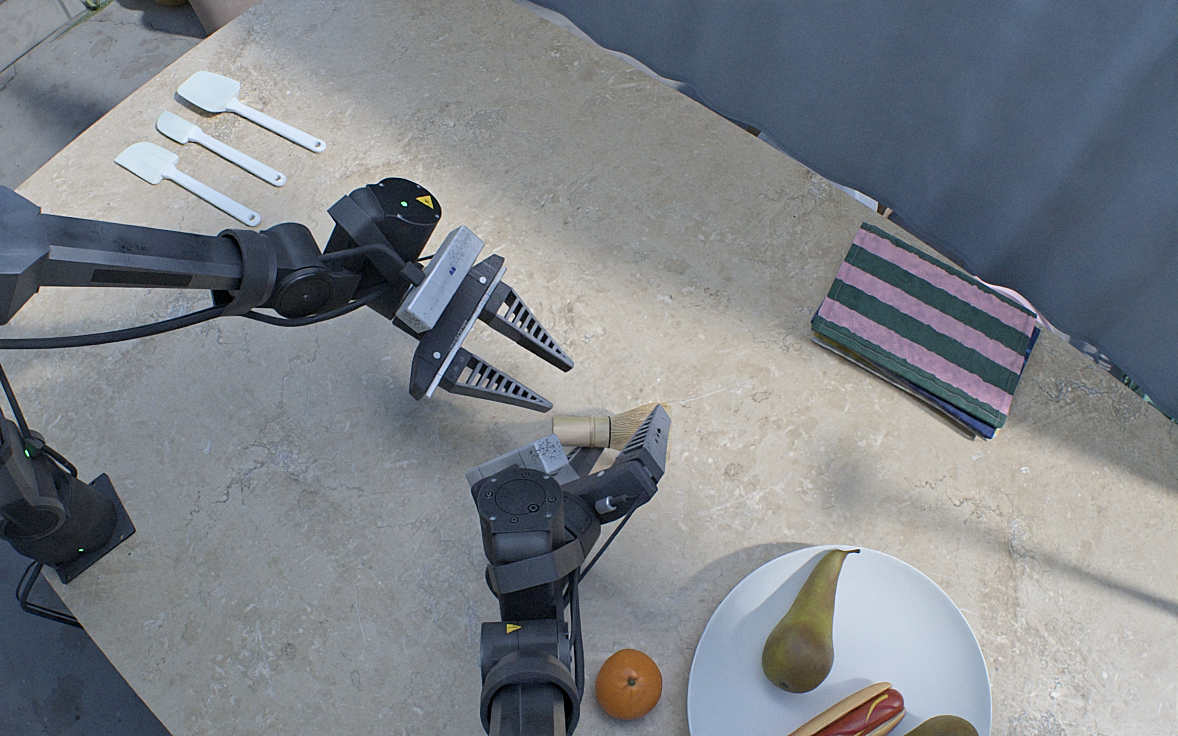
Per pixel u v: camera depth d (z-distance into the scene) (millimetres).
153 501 719
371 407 770
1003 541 724
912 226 885
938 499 742
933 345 784
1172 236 648
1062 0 568
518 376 789
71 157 913
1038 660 671
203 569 692
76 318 807
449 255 603
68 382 772
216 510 718
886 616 678
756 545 719
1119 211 680
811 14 761
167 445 745
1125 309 755
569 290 835
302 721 637
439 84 968
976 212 808
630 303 830
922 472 754
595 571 705
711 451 759
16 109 1928
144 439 747
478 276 672
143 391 770
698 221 881
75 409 758
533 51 998
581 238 865
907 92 757
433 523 721
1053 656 673
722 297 837
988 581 706
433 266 600
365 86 965
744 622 668
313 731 634
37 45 2051
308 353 794
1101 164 655
